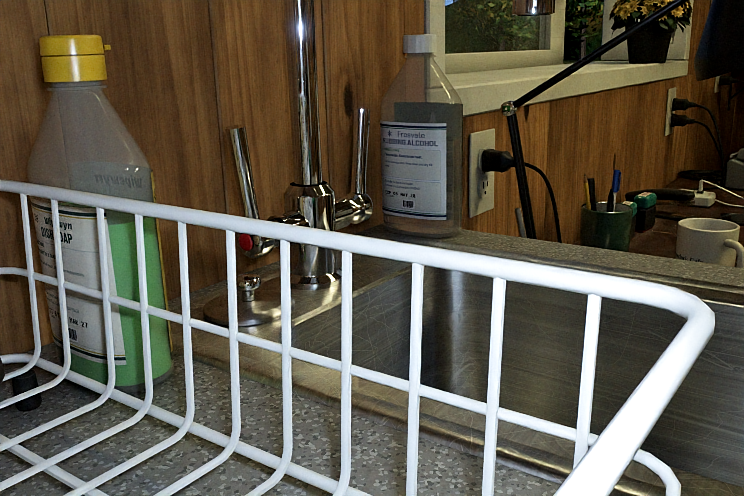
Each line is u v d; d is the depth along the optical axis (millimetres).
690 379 550
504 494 310
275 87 636
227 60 586
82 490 282
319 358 272
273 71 631
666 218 1438
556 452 336
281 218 548
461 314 656
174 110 551
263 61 620
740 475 540
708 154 2216
